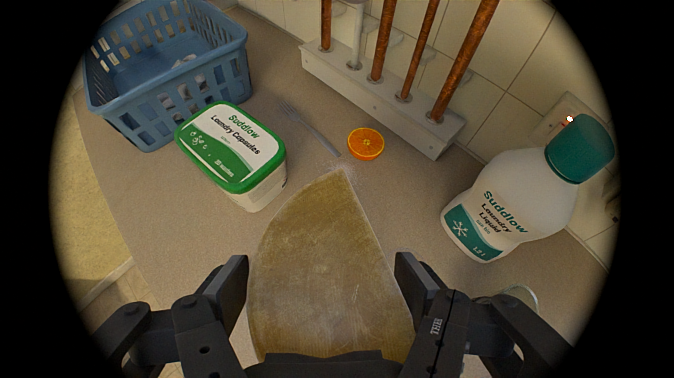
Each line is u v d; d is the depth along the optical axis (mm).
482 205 322
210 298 87
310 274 112
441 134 445
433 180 473
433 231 423
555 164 219
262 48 662
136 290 1163
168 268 375
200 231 408
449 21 374
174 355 74
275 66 623
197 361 51
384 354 95
